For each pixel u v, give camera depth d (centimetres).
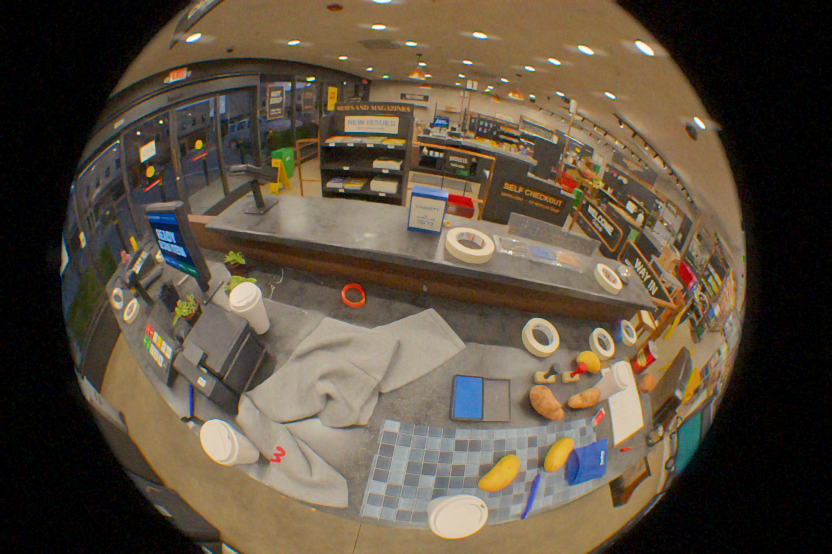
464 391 43.5
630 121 166.8
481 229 65.0
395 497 25.6
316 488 23.9
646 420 25.2
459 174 441.7
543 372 46.2
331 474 26.6
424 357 50.7
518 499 22.7
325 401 36.6
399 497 25.7
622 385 30.0
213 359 28.7
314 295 62.3
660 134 102.0
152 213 30.9
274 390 37.5
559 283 49.4
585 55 80.6
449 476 29.5
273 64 232.0
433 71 456.0
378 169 226.8
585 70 116.2
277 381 39.2
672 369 33.9
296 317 55.7
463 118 772.5
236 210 65.2
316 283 65.9
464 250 51.3
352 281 68.1
